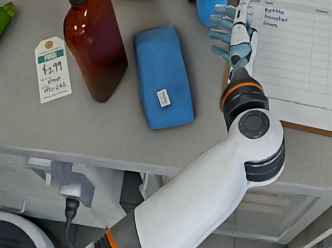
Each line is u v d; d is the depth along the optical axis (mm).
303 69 650
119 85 673
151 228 385
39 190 1012
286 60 659
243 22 541
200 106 644
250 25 561
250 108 462
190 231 392
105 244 390
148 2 738
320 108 620
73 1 492
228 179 404
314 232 1086
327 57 655
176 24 713
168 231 385
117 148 628
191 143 620
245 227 1313
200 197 397
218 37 623
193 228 393
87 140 637
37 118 661
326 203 857
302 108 623
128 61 691
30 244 1236
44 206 1193
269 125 417
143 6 736
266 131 413
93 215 1211
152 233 383
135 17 727
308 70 648
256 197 1098
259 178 434
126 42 707
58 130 649
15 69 704
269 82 646
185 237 390
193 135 625
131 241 381
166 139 627
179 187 406
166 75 639
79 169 857
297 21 688
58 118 658
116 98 663
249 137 415
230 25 607
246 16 552
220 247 1435
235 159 410
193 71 672
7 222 1270
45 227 1518
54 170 708
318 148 600
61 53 708
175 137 627
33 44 722
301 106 624
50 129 651
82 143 636
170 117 622
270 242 1427
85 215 1212
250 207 1189
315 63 652
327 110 618
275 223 1338
